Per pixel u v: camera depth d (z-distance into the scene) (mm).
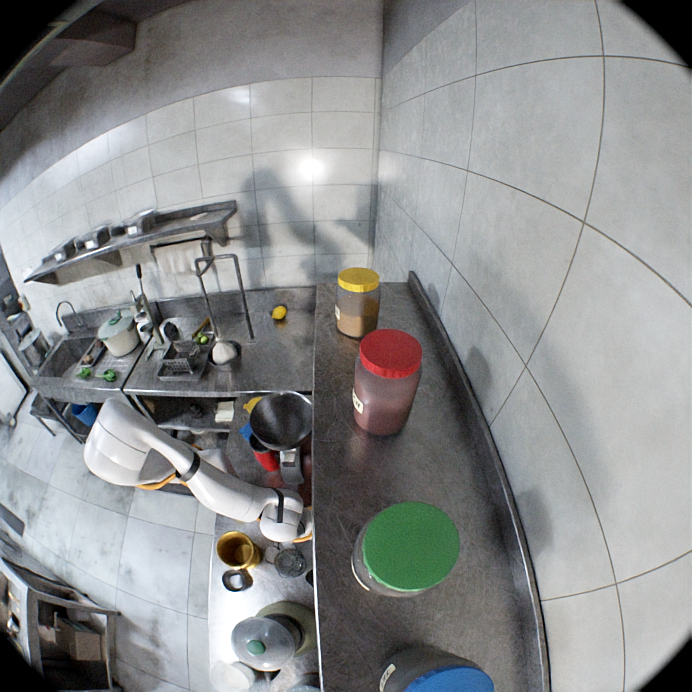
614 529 139
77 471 1512
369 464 421
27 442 1524
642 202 113
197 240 1334
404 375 369
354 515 358
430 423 478
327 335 652
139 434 286
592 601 122
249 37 652
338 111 1007
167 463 398
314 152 1149
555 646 130
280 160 1160
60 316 1539
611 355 181
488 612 230
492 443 397
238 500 378
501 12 131
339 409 500
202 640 854
